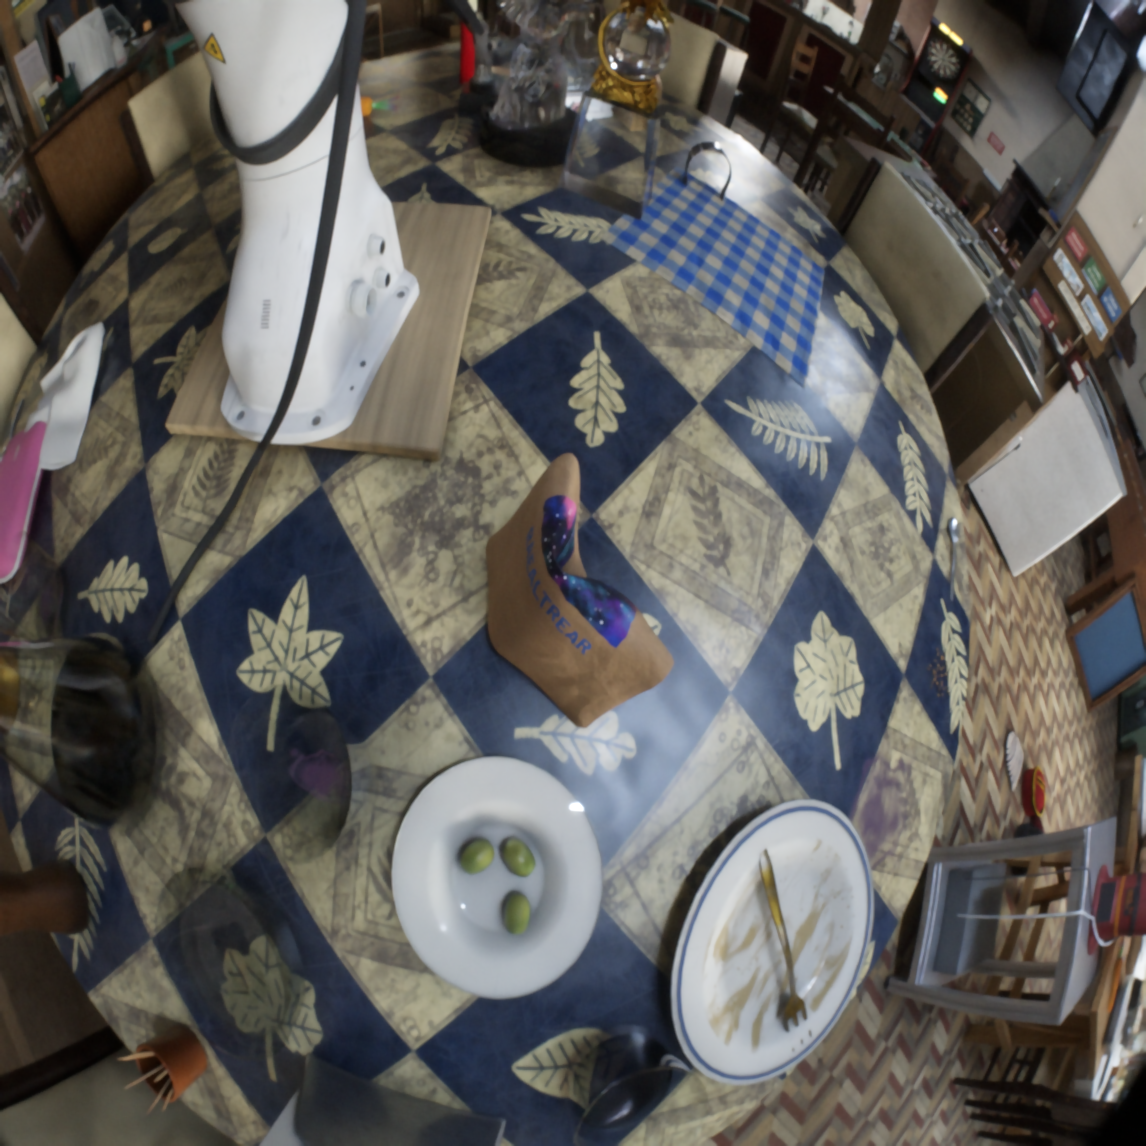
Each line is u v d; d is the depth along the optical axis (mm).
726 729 275
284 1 133
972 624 1220
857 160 689
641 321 417
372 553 294
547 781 238
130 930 147
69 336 339
